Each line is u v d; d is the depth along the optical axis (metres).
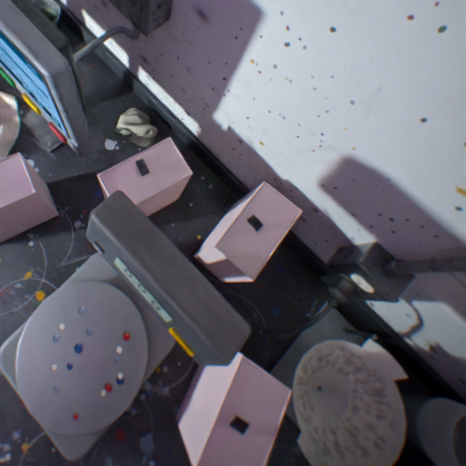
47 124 0.928
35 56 0.466
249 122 0.666
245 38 0.530
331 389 0.725
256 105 0.615
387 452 0.634
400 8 0.349
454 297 0.562
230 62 0.593
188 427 0.645
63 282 0.811
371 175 0.520
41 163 0.899
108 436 0.728
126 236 0.473
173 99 0.853
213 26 0.567
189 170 0.685
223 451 0.547
